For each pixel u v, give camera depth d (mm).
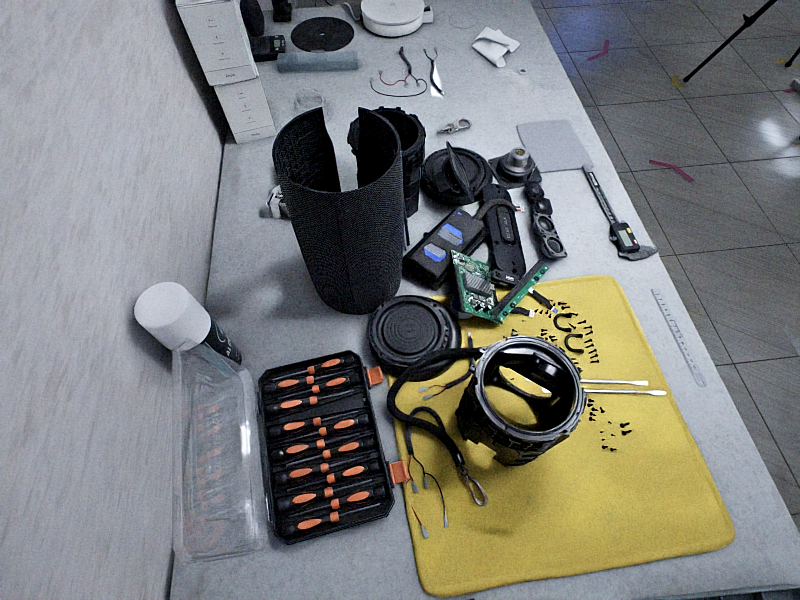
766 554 532
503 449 527
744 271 1629
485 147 893
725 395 631
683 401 627
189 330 515
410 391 633
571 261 750
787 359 1452
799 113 2074
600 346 666
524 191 832
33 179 384
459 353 634
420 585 518
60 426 385
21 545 333
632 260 750
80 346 422
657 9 2542
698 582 518
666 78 2215
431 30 1109
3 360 334
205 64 749
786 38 2384
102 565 421
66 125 435
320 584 520
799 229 1726
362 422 593
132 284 523
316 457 579
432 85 996
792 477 1270
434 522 548
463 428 575
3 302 340
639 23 2470
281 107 961
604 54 2317
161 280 596
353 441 583
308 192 463
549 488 567
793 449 1309
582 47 2356
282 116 946
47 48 419
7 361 338
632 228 785
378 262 586
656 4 2570
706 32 2419
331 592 515
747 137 1992
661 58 2301
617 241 758
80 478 403
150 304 498
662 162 1913
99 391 443
